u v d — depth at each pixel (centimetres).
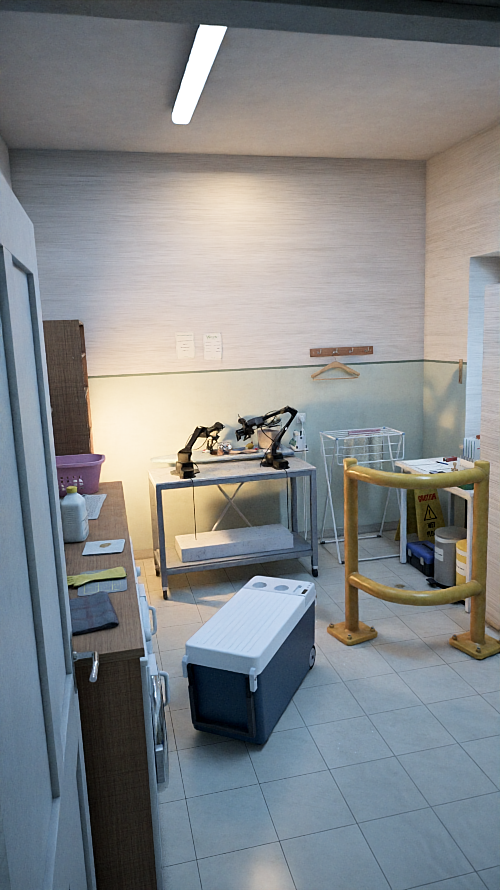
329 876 208.4
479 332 476.1
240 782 253.5
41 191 449.8
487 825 227.2
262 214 489.1
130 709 185.8
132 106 369.0
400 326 531.8
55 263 460.0
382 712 296.1
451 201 481.7
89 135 418.9
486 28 54.3
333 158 494.7
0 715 65.8
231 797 245.5
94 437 487.6
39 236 454.5
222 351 499.8
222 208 481.3
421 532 504.5
